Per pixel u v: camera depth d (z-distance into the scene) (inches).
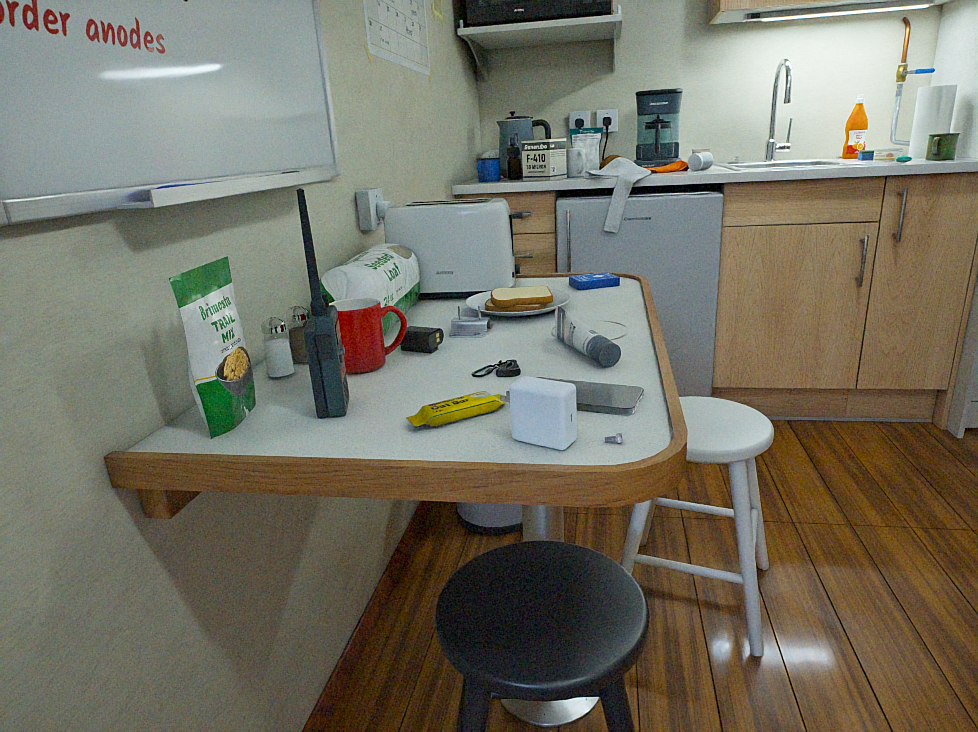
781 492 76.22
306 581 45.91
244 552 38.06
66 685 25.58
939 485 75.77
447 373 35.80
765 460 83.72
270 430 29.74
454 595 35.43
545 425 26.06
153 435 29.94
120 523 28.37
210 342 28.65
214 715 35.22
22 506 23.62
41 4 23.73
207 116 33.56
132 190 28.03
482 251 51.08
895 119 94.71
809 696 48.89
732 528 69.92
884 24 92.72
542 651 31.28
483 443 27.24
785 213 83.05
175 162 31.10
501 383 33.86
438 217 50.61
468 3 85.97
